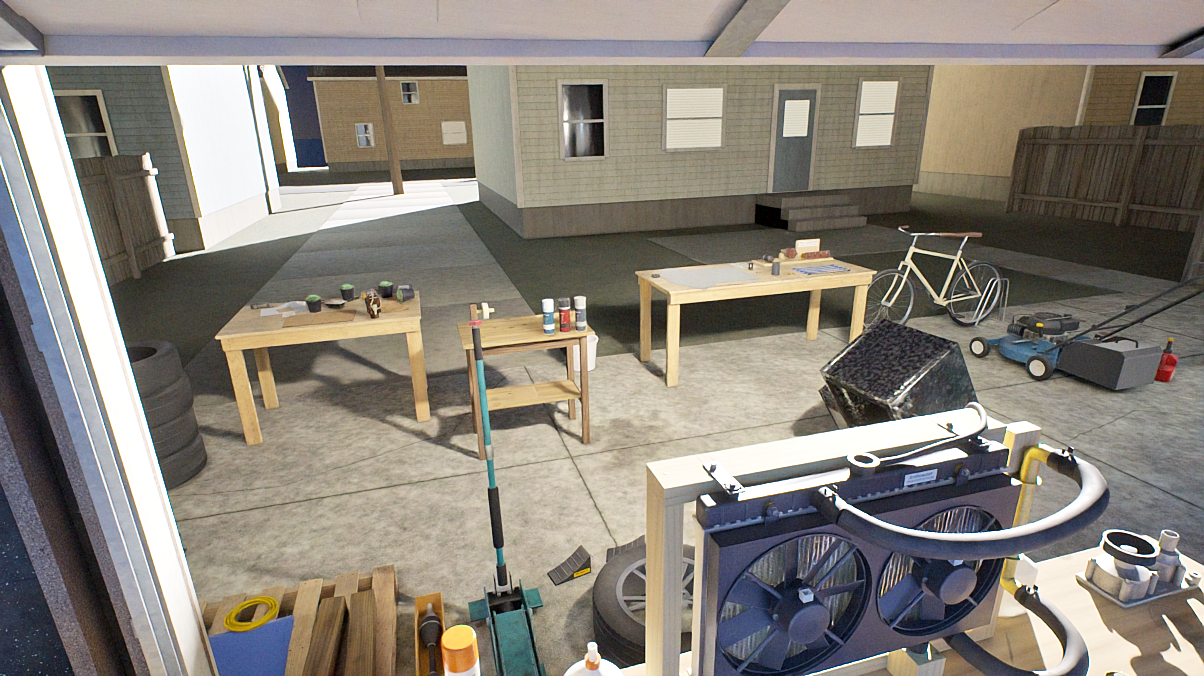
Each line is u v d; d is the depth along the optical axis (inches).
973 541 38.57
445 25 41.49
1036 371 190.86
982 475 46.12
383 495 139.43
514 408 181.79
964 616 48.29
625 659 89.66
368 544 122.74
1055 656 54.52
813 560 44.91
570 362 167.95
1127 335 227.71
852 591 46.87
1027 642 56.07
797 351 221.20
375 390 197.69
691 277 197.20
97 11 35.45
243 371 158.13
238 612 99.15
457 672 44.61
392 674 92.07
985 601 48.62
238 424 176.63
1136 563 59.07
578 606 105.10
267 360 181.72
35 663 53.72
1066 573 64.43
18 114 39.30
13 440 44.97
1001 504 45.54
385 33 41.51
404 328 164.41
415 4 38.86
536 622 101.92
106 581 49.74
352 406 186.34
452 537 124.14
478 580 111.93
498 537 99.89
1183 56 59.87
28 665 53.61
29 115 40.45
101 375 45.51
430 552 119.85
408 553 119.74
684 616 102.28
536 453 155.83
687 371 205.83
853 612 45.54
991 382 190.25
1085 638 56.32
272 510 134.98
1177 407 170.46
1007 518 46.22
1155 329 233.25
